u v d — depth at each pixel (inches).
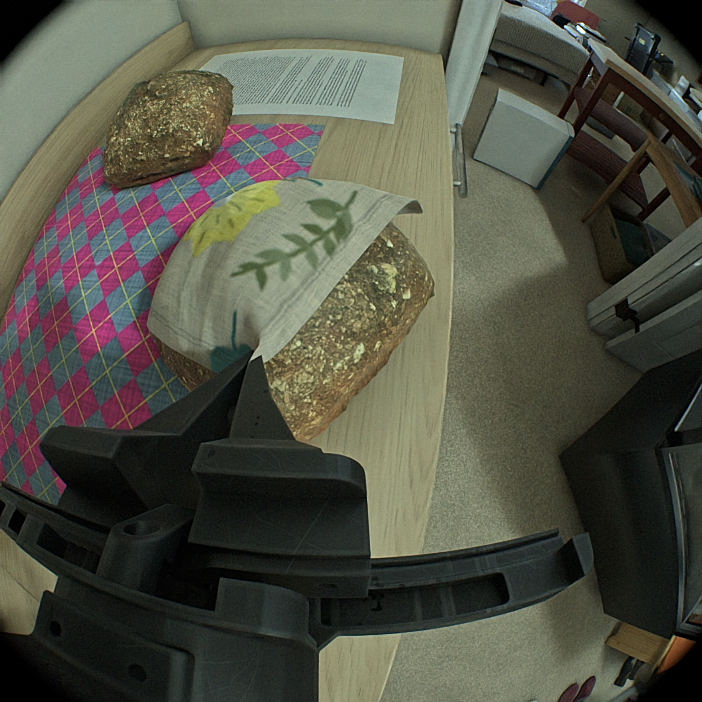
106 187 10.61
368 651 6.39
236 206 5.76
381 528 7.57
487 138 52.73
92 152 11.55
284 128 11.56
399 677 31.22
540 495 40.54
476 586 2.11
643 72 67.66
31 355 8.28
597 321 46.55
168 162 9.55
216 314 5.39
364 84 13.07
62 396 7.97
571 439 43.11
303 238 5.63
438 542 38.57
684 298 30.76
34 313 8.77
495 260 51.61
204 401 3.46
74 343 8.52
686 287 28.49
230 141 11.29
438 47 14.97
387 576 2.16
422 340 9.07
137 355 8.53
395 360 8.87
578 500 35.39
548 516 39.53
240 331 5.13
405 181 10.84
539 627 33.35
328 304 5.84
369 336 6.43
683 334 31.94
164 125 8.39
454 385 45.05
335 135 11.53
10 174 7.02
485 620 34.49
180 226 9.90
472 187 56.61
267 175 10.64
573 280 51.70
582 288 51.34
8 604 4.62
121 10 7.06
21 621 4.50
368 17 13.45
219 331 5.42
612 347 45.65
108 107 11.15
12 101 4.74
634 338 40.19
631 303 37.69
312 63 13.87
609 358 47.47
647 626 18.34
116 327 8.75
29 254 9.66
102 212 10.16
